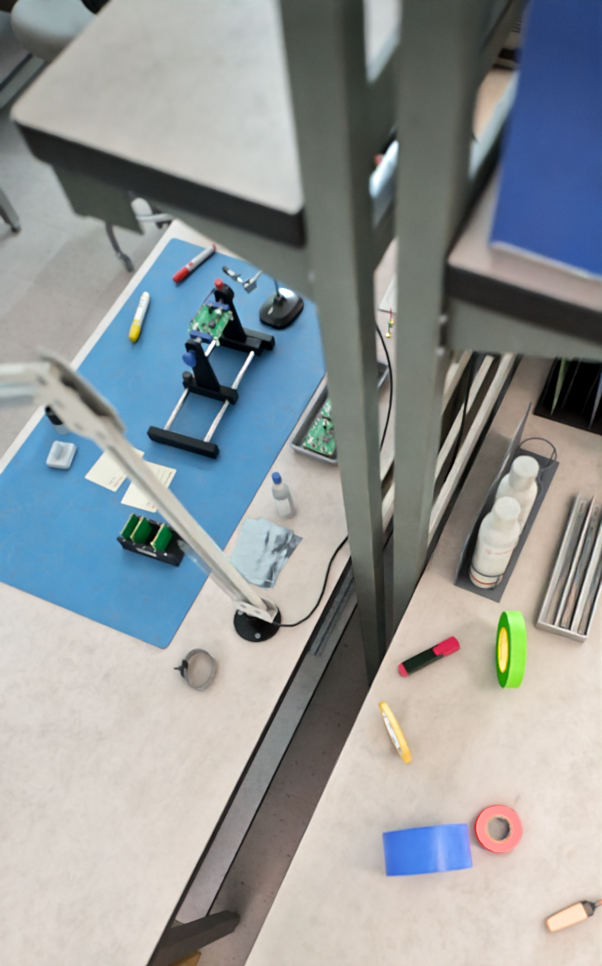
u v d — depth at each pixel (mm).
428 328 538
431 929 876
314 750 1778
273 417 1142
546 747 957
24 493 1091
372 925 878
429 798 932
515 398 1160
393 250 1273
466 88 378
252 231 512
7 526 1070
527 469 866
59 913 881
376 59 497
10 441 2099
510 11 764
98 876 896
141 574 1043
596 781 941
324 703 1820
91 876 896
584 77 358
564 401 1122
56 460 1098
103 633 1012
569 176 406
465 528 1074
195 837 914
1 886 892
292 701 1614
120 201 558
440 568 1050
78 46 540
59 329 2248
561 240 444
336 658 1863
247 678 989
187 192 503
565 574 1044
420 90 378
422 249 472
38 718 968
